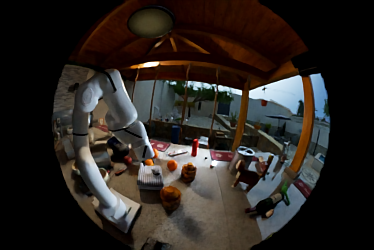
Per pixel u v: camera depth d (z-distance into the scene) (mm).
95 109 1063
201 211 260
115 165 419
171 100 6476
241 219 170
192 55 992
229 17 355
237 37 626
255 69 924
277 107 7365
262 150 2662
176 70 2078
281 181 325
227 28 563
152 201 276
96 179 95
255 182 326
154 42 1022
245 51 873
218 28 619
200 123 4516
